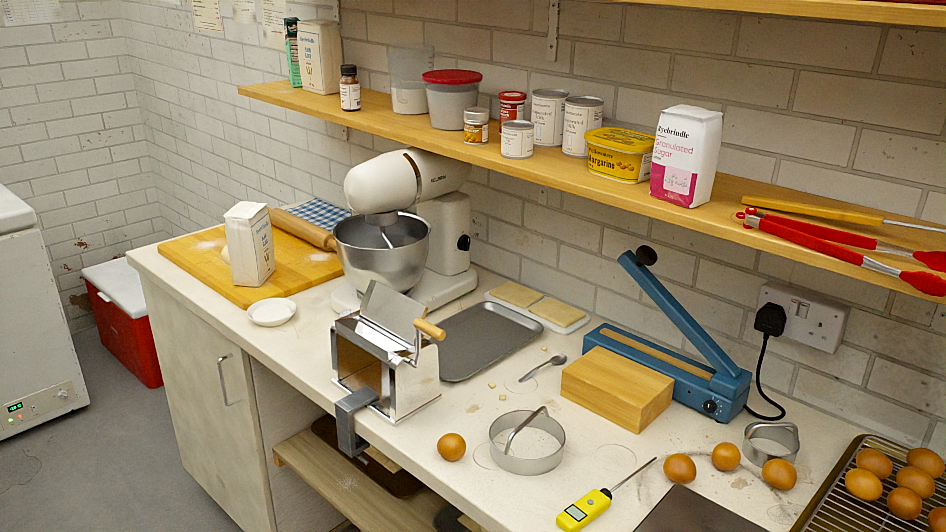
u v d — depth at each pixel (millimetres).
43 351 2474
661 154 1095
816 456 1165
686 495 1044
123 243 3223
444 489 1109
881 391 1190
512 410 1269
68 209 3003
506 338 1490
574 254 1576
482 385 1338
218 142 2646
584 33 1376
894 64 1025
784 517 1042
